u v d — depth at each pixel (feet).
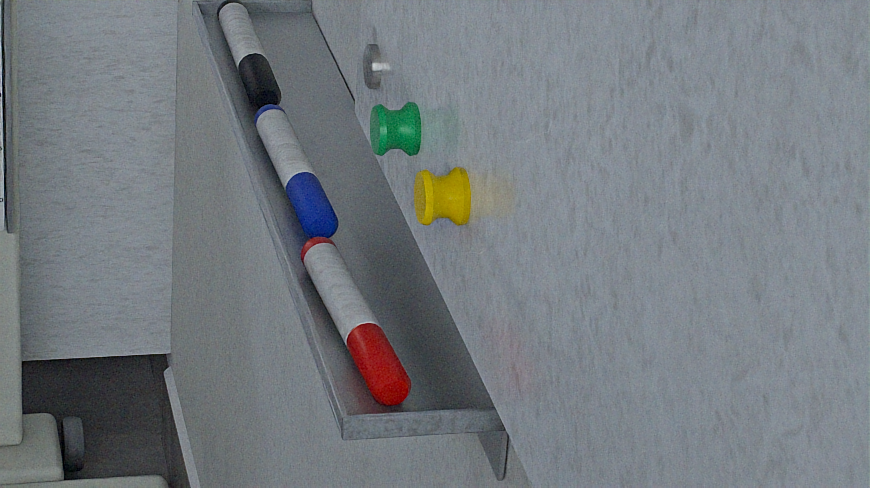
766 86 1.967
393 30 3.427
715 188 2.100
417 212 3.043
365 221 3.643
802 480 1.923
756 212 2.002
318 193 3.596
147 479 6.710
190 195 6.476
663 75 2.230
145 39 6.596
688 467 2.204
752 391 2.028
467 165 3.014
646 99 2.283
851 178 1.799
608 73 2.401
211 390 6.197
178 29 6.594
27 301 6.912
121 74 6.631
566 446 2.611
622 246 2.378
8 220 6.338
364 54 3.564
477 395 3.174
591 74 2.460
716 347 2.114
